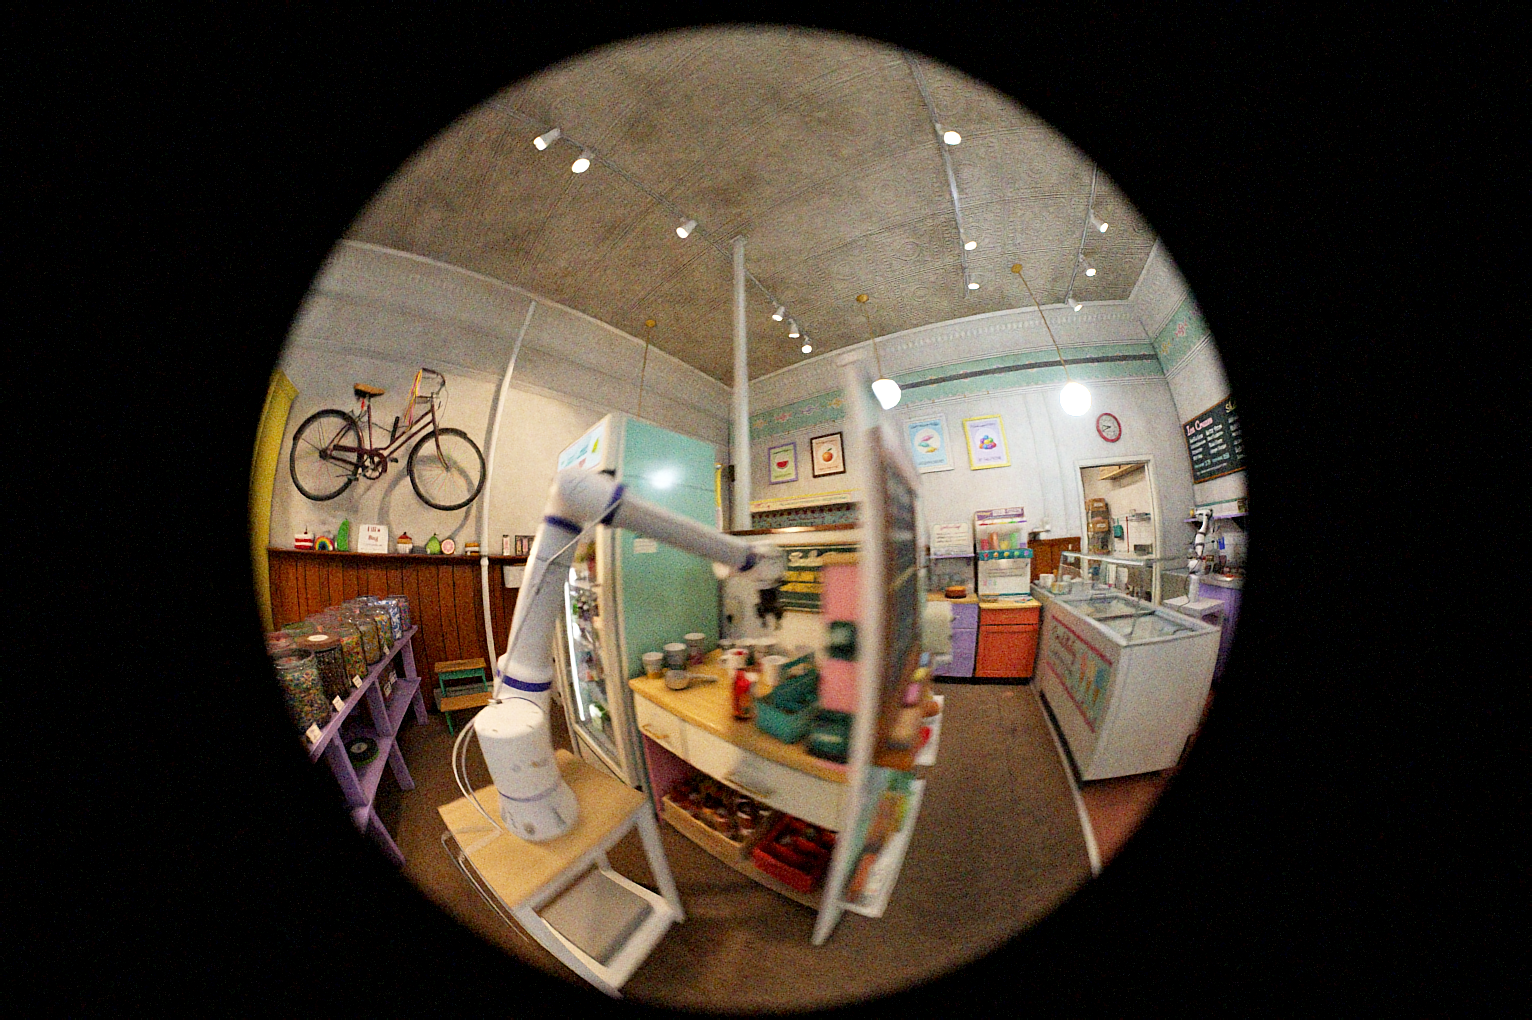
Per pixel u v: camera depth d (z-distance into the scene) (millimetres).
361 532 1088
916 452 3098
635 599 1145
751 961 287
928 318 2524
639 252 1799
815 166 1085
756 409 4530
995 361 2475
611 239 1604
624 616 1094
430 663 1424
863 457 476
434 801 584
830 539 1236
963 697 1924
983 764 1096
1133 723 461
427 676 1373
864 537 469
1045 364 2091
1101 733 573
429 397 1512
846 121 712
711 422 4565
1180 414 946
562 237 1447
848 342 3171
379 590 1174
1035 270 1401
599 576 1057
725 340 3188
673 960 270
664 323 2791
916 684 726
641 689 977
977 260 1578
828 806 522
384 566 1235
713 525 1559
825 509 3719
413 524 1483
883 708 453
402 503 1406
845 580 565
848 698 534
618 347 3019
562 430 2664
